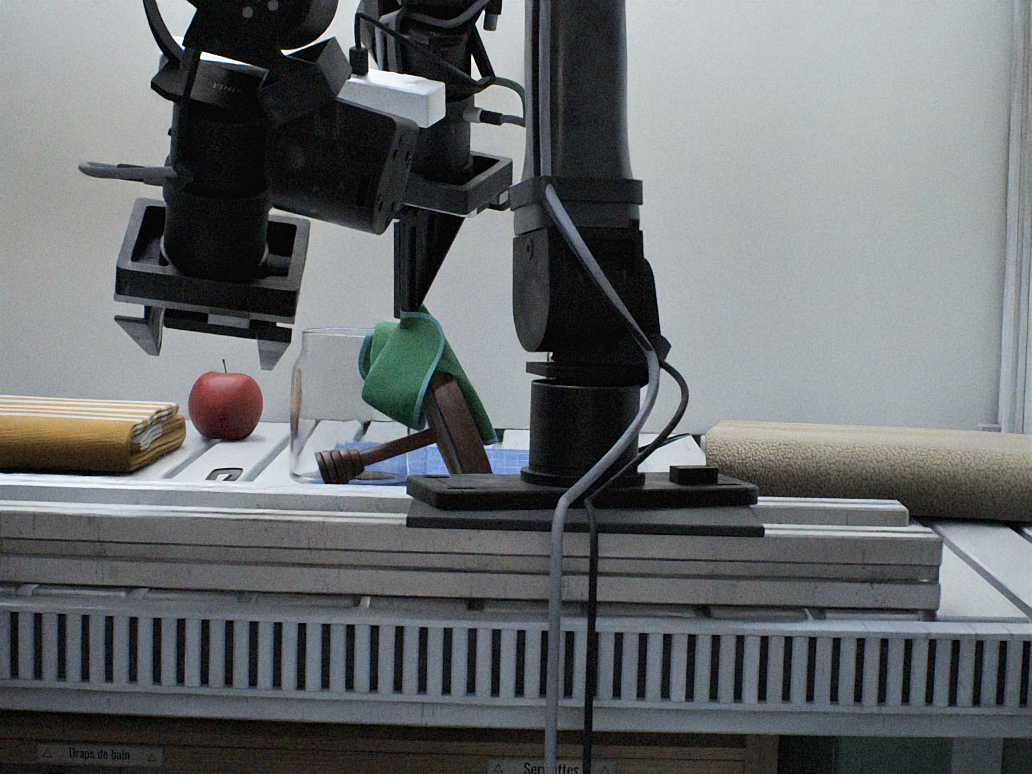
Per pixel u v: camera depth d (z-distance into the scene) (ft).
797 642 3.952
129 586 4.082
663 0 6.972
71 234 7.019
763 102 6.996
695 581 4.082
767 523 4.464
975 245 7.031
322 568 4.078
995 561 4.691
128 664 3.956
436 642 3.950
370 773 7.956
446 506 4.123
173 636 3.947
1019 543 4.952
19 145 6.998
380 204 4.033
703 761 7.973
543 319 4.260
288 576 4.079
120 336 7.043
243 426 6.488
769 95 6.995
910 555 4.080
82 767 9.322
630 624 3.953
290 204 4.037
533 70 4.220
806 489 5.267
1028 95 6.935
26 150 6.999
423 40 5.112
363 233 7.022
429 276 5.440
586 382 4.262
